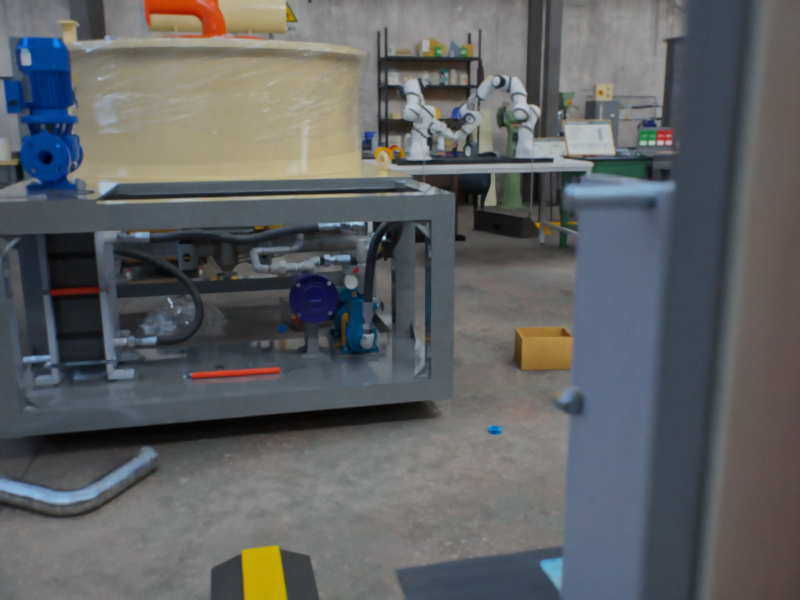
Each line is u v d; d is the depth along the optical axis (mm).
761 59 337
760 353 371
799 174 354
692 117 378
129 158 3232
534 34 9930
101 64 3187
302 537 2192
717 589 398
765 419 381
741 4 339
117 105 3196
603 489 824
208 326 4373
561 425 2968
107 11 8848
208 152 3195
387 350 3277
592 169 6302
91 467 2633
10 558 2095
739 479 385
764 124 344
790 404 382
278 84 3238
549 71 9465
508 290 5224
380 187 3279
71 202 2490
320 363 3111
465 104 6295
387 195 2726
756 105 341
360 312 3120
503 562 1180
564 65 10216
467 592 1106
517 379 3482
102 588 1961
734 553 395
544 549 1214
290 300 3043
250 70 3170
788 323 371
